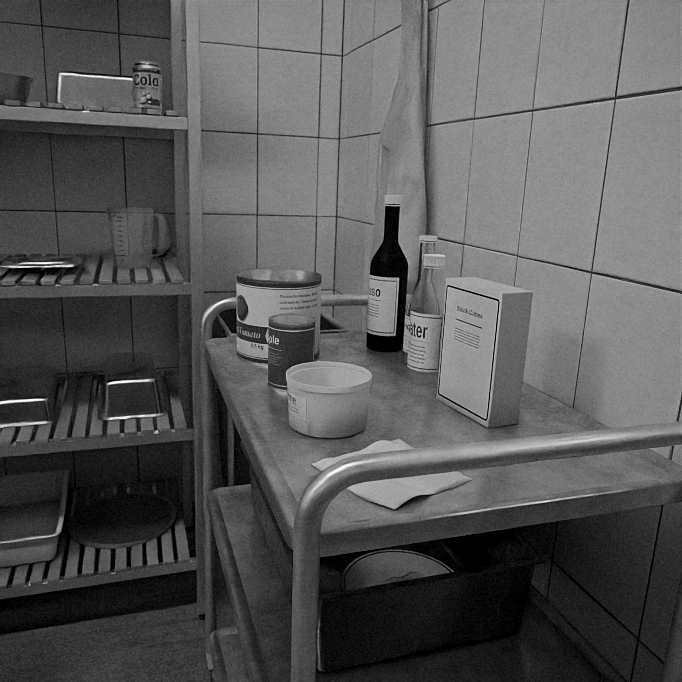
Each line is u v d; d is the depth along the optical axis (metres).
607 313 0.939
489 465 0.601
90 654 1.628
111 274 1.543
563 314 1.035
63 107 1.374
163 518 1.898
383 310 1.216
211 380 1.301
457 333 0.922
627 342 0.903
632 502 0.706
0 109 1.322
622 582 0.933
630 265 0.891
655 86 0.836
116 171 1.891
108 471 2.110
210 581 1.411
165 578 1.944
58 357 1.971
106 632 1.708
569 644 0.941
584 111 0.967
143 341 2.039
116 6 1.786
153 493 2.178
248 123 1.973
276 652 0.903
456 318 0.922
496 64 1.188
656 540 0.870
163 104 1.885
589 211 0.966
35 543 1.636
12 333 1.913
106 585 1.901
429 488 0.690
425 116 1.458
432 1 1.419
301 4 1.935
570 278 1.014
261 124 1.986
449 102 1.365
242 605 0.988
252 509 1.287
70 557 1.694
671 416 0.834
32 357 1.948
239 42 1.907
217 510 1.265
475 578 0.890
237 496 1.336
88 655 1.625
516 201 1.146
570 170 1.003
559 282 1.041
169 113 1.421
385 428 0.862
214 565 1.410
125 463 2.121
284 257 2.114
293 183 2.063
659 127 0.833
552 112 1.039
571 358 1.021
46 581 1.611
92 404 2.039
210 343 1.232
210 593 1.419
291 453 0.773
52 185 1.847
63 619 1.751
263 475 0.712
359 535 0.604
